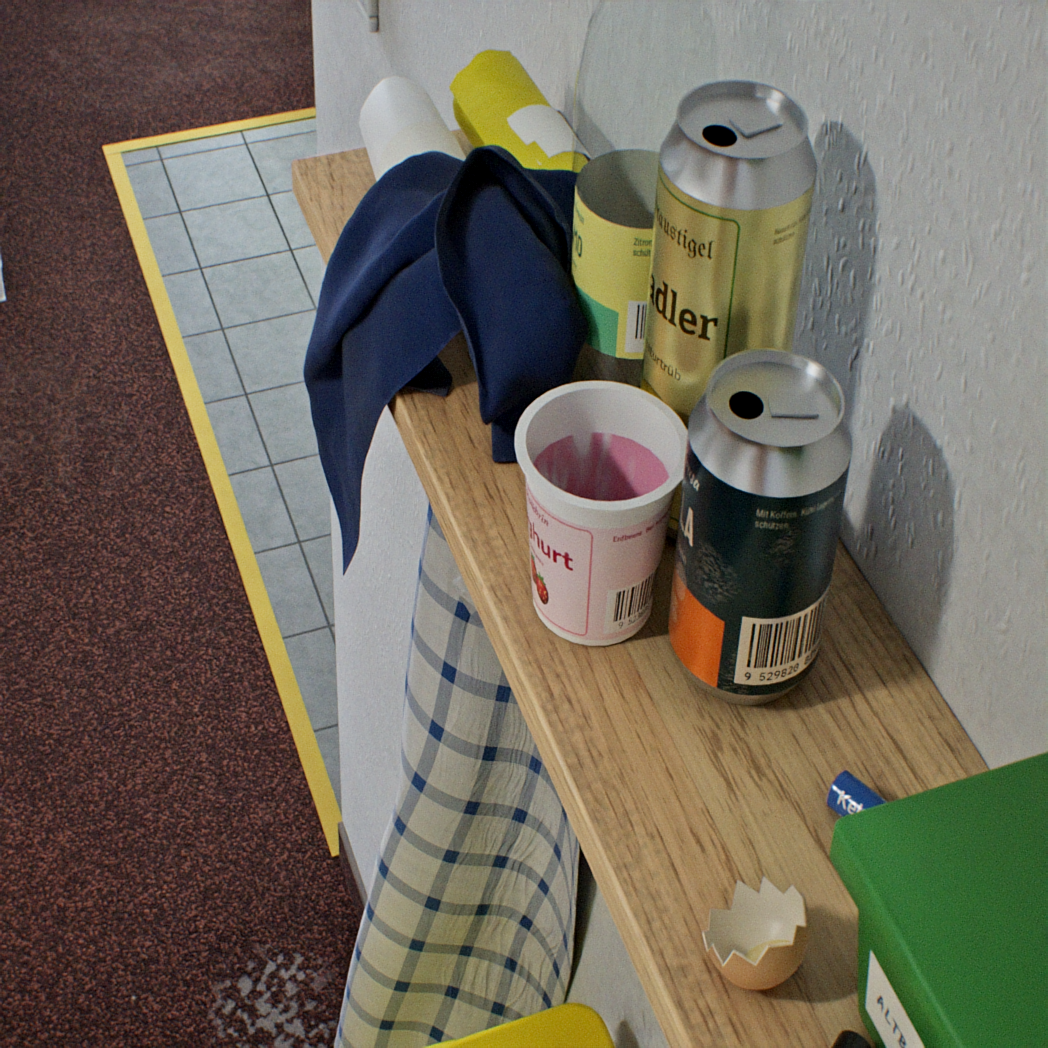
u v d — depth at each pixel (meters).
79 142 3.392
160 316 3.029
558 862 1.357
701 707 0.756
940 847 0.610
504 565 0.811
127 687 2.465
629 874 0.697
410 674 1.313
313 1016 2.121
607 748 0.739
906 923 0.588
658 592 0.802
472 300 0.860
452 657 1.276
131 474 2.761
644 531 0.742
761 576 0.708
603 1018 1.321
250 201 3.272
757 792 0.726
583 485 0.798
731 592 0.716
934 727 0.752
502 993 1.465
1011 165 0.651
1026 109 0.637
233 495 2.731
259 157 3.372
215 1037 2.099
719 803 0.721
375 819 2.031
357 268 0.933
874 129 0.738
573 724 0.748
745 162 0.710
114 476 2.757
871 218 0.752
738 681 0.740
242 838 2.295
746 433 0.691
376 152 0.975
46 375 2.919
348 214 0.997
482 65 1.011
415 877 1.379
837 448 0.693
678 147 0.726
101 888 2.238
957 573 0.736
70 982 2.144
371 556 1.808
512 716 1.308
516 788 1.347
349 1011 1.489
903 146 0.719
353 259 0.940
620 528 0.734
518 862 1.388
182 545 2.657
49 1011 2.117
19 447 2.797
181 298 3.068
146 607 2.569
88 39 3.653
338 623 2.038
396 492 1.656
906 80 0.708
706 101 0.745
